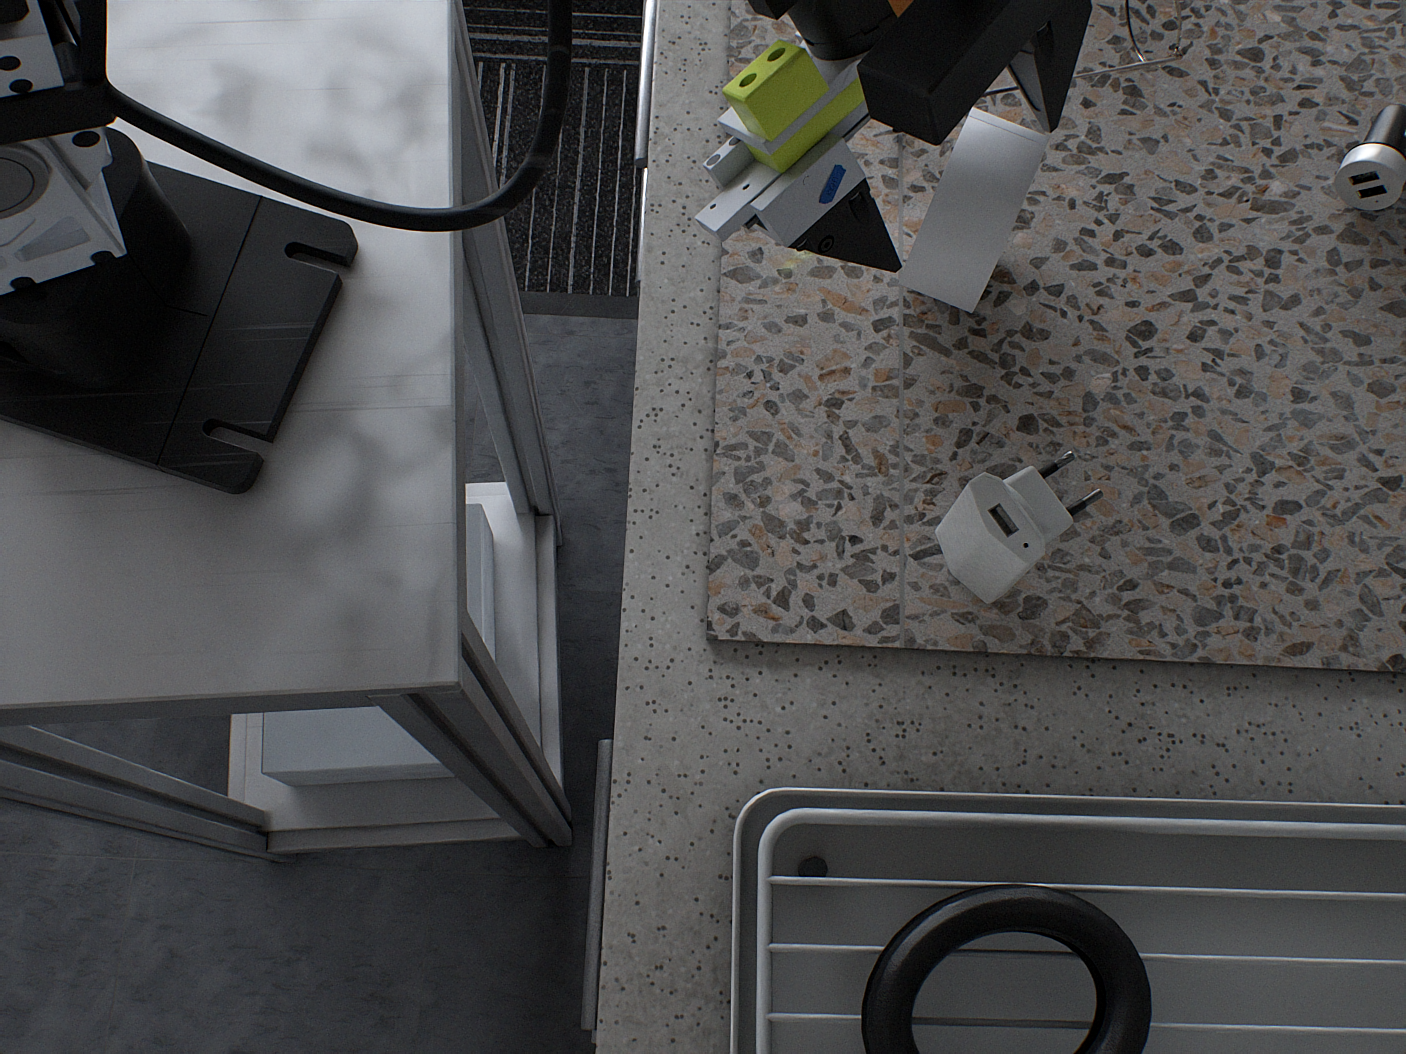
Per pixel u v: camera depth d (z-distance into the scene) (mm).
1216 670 603
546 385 1609
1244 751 593
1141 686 600
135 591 565
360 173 625
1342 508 623
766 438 625
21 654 557
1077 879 571
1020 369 639
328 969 1413
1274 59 693
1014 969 560
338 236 605
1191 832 554
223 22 647
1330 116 684
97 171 486
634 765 584
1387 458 631
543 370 1615
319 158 627
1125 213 665
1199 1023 556
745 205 541
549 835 1300
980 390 635
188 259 599
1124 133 678
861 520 615
